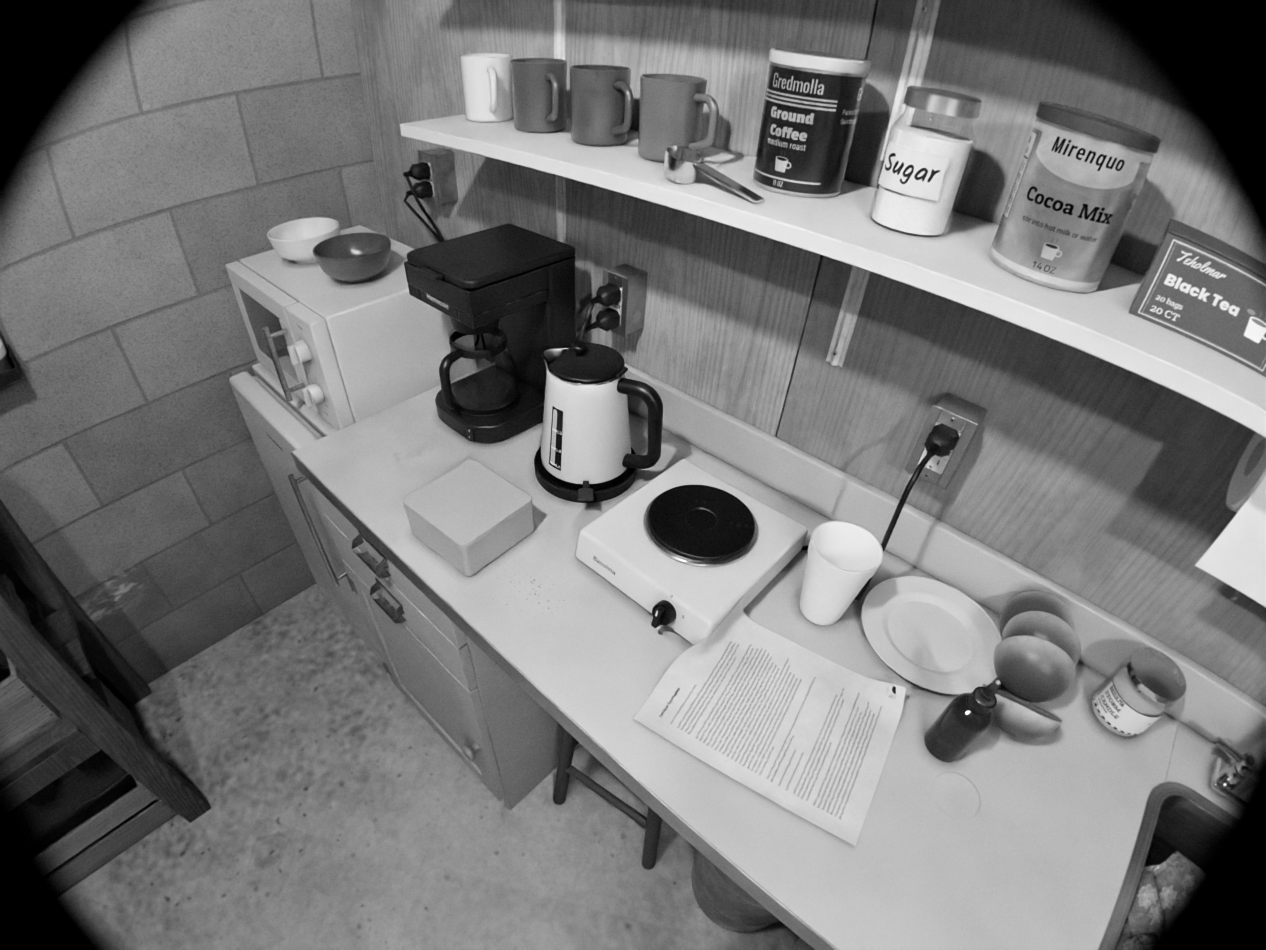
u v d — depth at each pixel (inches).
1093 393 25.61
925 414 32.00
